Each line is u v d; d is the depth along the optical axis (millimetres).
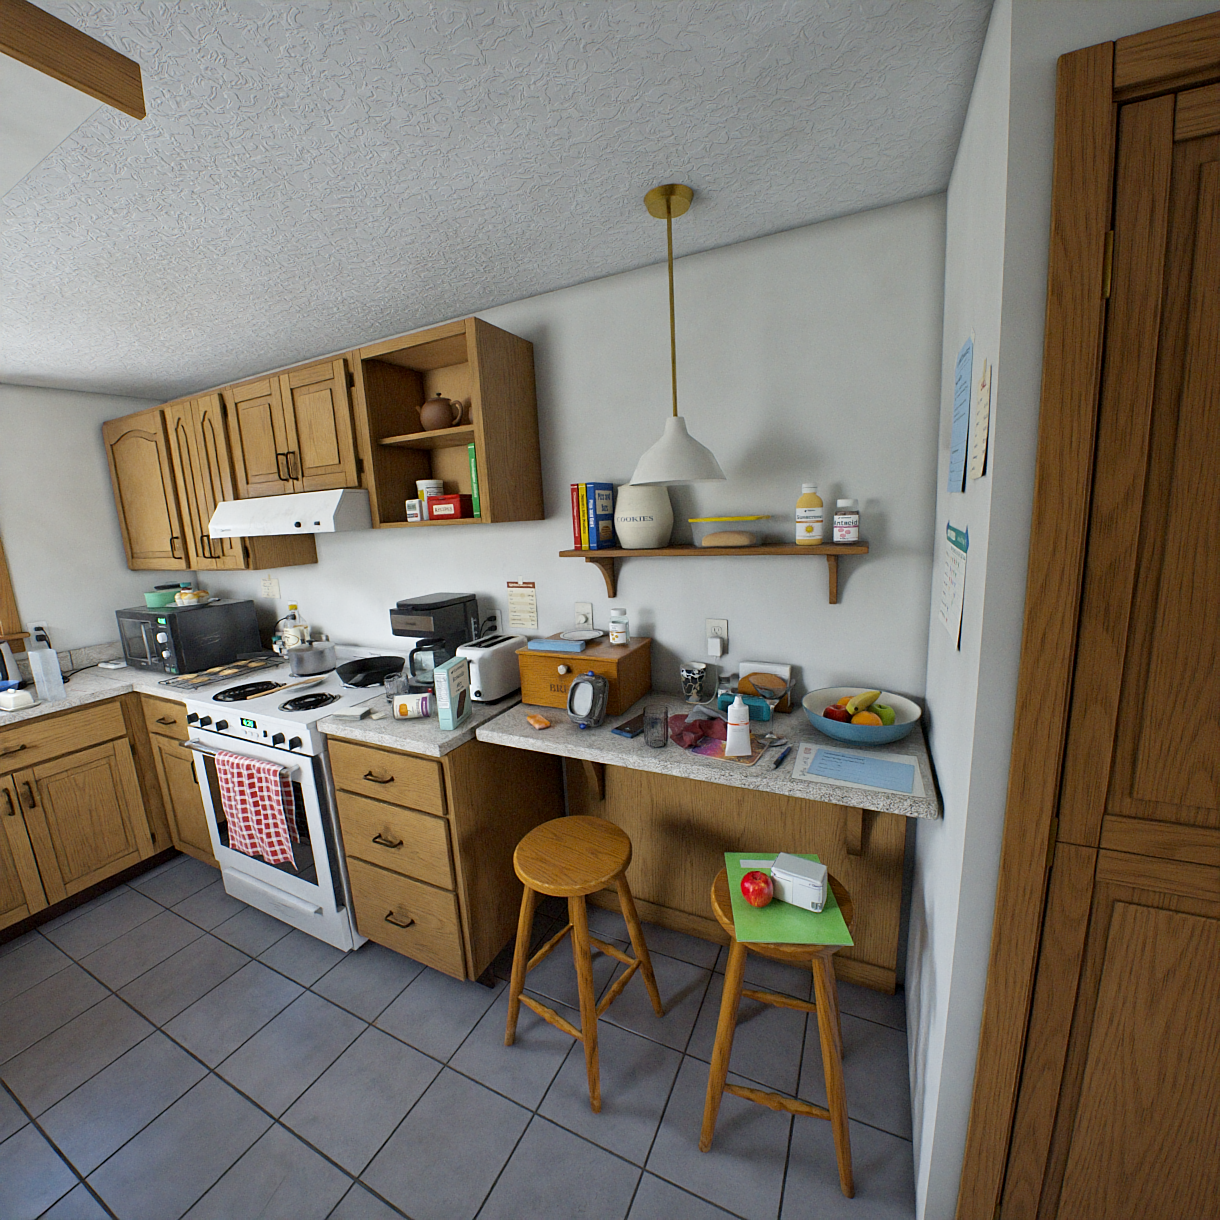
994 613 783
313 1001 1708
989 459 775
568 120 964
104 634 2649
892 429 1411
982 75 840
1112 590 718
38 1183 1204
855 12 762
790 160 1121
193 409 2215
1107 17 615
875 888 1604
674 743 1422
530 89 883
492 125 964
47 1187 1196
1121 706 744
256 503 1991
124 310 1643
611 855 1429
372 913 1789
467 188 1156
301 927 1951
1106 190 638
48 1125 1335
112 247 1269
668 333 1624
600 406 1763
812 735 1425
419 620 1852
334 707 1835
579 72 853
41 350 1923
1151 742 730
